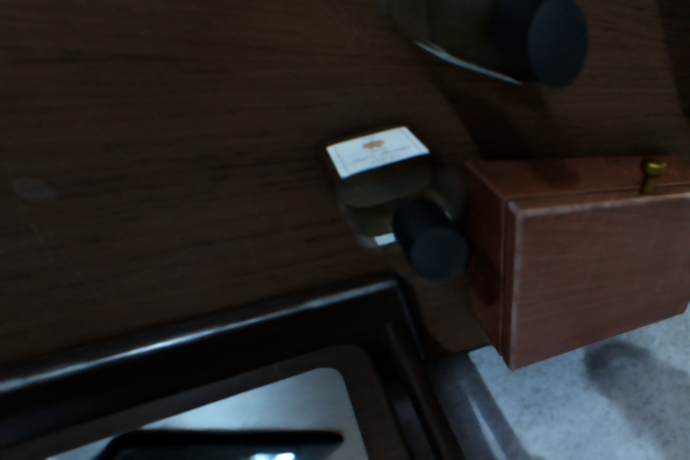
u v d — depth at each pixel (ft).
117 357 0.604
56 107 0.454
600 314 0.920
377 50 0.578
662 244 0.874
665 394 1.193
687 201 0.822
